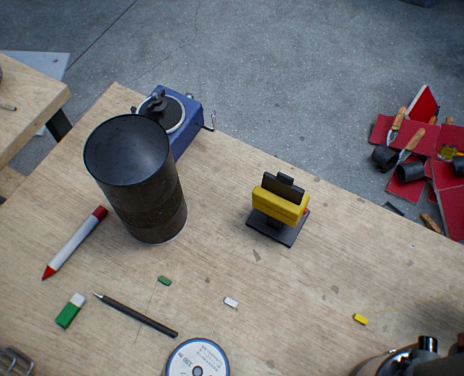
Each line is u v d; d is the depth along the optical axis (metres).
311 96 1.726
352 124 1.658
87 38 1.892
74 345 0.582
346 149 1.603
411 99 1.715
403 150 1.536
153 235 0.614
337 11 1.964
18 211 0.679
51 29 1.921
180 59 1.828
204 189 0.696
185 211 0.647
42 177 0.709
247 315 0.600
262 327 0.592
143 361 0.572
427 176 1.490
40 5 1.998
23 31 1.916
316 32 1.900
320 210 0.676
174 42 1.876
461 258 0.637
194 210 0.678
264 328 0.591
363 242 0.650
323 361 0.570
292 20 1.938
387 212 0.674
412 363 0.433
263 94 1.732
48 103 0.708
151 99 0.650
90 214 0.676
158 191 0.518
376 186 1.527
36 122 0.701
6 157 0.677
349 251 0.644
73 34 1.904
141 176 0.653
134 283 0.623
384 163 1.502
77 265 0.636
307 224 0.665
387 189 1.502
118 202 0.520
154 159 0.614
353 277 0.625
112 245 0.651
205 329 0.591
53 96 0.715
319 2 1.994
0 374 0.472
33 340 0.586
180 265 0.635
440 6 1.975
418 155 1.588
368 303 0.606
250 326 0.593
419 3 1.959
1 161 0.671
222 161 0.721
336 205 0.680
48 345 0.582
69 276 0.628
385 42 1.867
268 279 0.624
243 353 0.576
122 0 2.010
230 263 0.636
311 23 1.927
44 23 1.939
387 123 1.591
